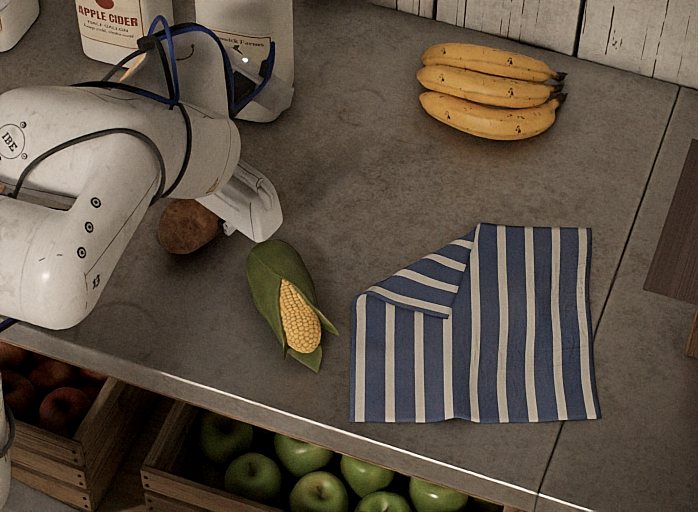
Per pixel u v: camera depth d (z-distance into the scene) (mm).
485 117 1829
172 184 1411
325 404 1628
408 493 2082
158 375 1657
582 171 1827
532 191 1808
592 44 1925
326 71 1927
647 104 1895
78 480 2123
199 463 2228
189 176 1418
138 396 2216
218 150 1445
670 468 1580
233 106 1610
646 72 1926
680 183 1815
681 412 1622
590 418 1616
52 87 1271
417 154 1843
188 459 2181
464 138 1859
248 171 1613
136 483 2221
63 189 1230
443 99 1852
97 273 1175
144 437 2269
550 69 1930
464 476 1586
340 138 1858
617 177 1822
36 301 1147
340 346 1674
